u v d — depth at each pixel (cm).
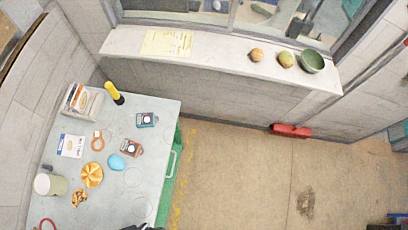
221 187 147.4
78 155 72.1
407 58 49.0
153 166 71.5
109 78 128.1
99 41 89.9
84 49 95.4
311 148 158.5
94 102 76.7
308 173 149.4
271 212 137.7
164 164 71.8
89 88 85.5
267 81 96.9
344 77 76.2
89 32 83.7
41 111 71.4
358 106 94.5
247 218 136.7
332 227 127.5
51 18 64.6
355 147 156.8
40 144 72.6
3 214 47.8
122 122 78.6
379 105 86.1
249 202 141.9
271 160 155.4
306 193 142.4
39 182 58.8
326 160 153.3
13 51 53.5
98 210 63.9
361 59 62.0
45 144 76.1
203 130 166.7
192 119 170.6
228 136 164.4
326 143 159.8
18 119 58.1
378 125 108.4
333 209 134.3
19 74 55.4
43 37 63.5
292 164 153.3
